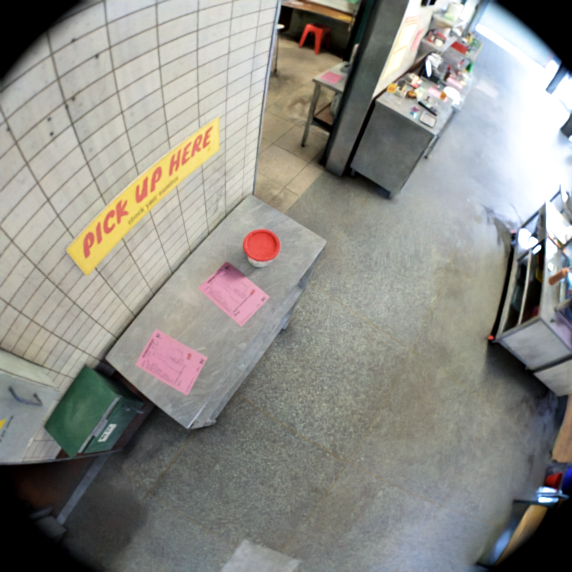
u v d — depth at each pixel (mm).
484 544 1570
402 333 2279
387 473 1846
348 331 2230
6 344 472
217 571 1395
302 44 3851
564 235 2174
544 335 1823
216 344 981
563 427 2084
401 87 2138
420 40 2045
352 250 2501
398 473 1851
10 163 309
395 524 1678
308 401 2000
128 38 350
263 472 1771
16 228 391
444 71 2738
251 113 882
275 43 3915
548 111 5683
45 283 533
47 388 548
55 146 381
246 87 760
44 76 267
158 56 440
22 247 426
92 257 643
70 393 792
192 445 1778
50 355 651
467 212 2917
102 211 591
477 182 3172
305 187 2692
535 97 5886
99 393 814
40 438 725
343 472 1826
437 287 2486
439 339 2301
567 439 2028
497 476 1865
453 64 2864
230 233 1144
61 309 625
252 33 597
